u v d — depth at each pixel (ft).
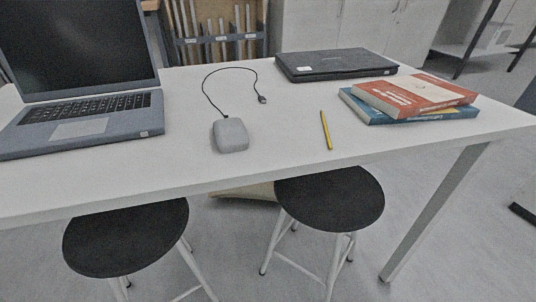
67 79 1.922
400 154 1.475
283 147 1.477
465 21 10.161
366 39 8.175
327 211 2.188
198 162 1.388
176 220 2.161
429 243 3.754
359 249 3.713
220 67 2.742
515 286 3.221
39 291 3.370
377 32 8.108
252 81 2.366
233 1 7.745
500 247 3.664
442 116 1.647
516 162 5.181
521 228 3.910
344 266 3.510
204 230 4.076
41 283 3.458
